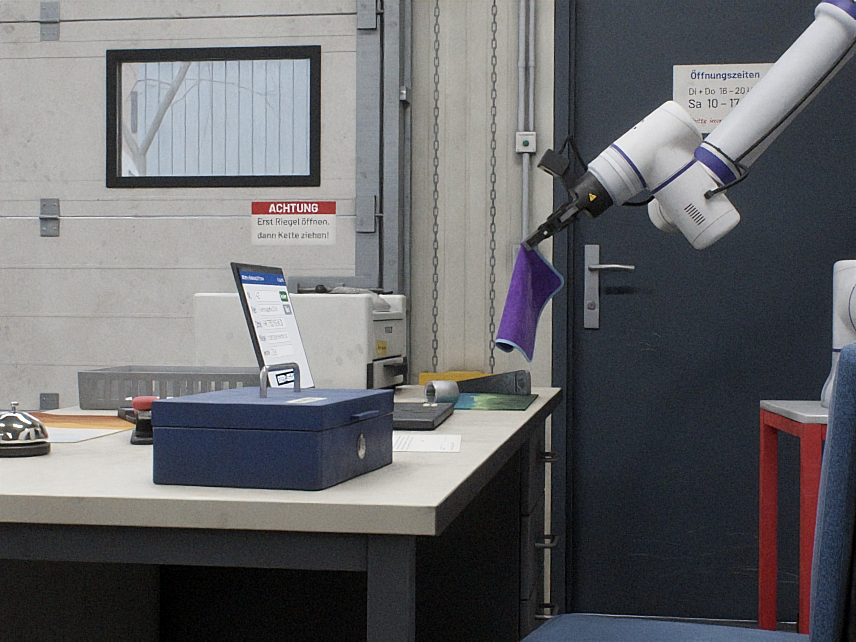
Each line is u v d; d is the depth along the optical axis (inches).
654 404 163.45
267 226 164.94
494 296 161.16
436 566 103.80
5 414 65.15
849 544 65.13
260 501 50.88
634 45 163.29
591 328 164.47
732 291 161.91
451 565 103.62
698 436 162.71
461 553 103.49
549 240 163.14
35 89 169.28
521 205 163.59
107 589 96.71
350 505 50.35
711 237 97.24
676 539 163.25
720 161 102.61
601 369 164.35
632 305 163.70
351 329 103.98
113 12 167.62
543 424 116.32
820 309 160.42
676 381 163.02
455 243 164.85
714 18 161.85
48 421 83.11
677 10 162.48
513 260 162.18
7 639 81.78
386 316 110.05
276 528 50.79
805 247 160.59
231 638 106.30
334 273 163.85
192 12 166.11
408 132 164.20
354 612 104.80
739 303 161.81
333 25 163.49
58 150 168.93
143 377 91.79
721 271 162.07
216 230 165.99
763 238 161.30
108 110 167.64
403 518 50.06
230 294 105.82
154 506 51.49
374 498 51.44
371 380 105.07
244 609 106.12
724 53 161.72
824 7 103.28
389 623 51.39
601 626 82.47
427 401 95.96
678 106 97.29
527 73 163.29
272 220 164.83
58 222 168.90
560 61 162.68
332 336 104.26
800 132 160.52
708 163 102.71
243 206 165.45
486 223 164.30
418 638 104.07
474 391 110.42
